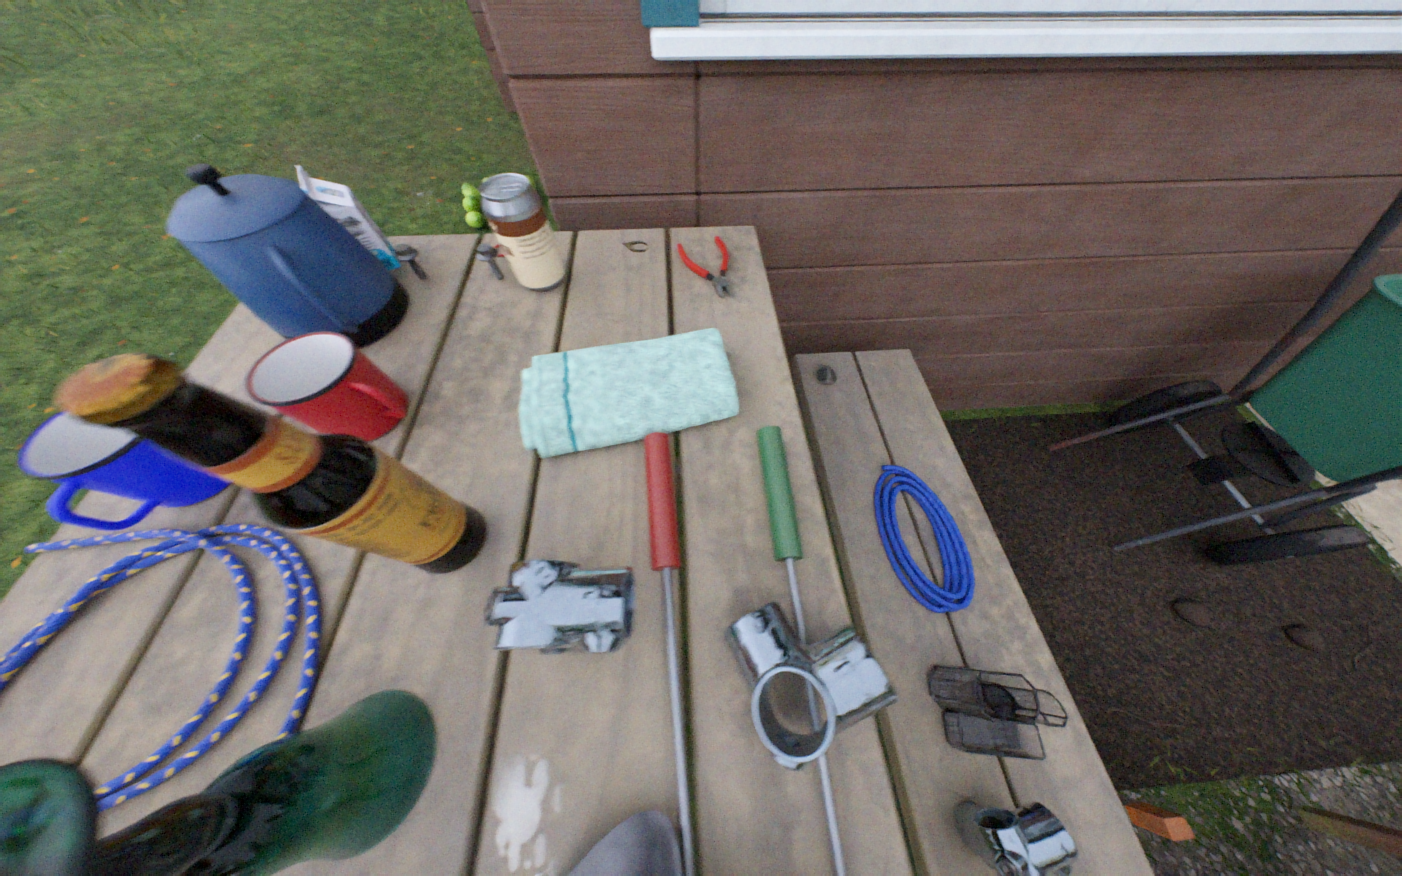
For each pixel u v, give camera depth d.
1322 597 1.029
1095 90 0.542
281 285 0.372
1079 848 0.464
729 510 0.355
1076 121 0.575
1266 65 0.531
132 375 0.137
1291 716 0.893
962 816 0.464
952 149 0.596
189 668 0.287
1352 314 0.747
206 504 0.352
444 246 0.553
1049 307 0.918
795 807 0.252
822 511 0.356
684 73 0.495
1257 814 0.806
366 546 0.238
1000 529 1.113
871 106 0.540
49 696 0.277
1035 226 0.725
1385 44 0.497
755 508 0.356
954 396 1.248
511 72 0.481
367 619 0.305
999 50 0.475
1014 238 0.744
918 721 0.525
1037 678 0.553
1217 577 1.052
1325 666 0.946
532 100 0.507
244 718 0.272
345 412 0.346
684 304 0.497
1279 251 0.825
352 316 0.422
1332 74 0.547
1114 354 1.107
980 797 0.486
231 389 0.419
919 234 0.722
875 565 0.631
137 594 0.312
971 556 0.641
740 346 0.460
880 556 0.639
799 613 0.296
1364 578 1.055
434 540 0.276
